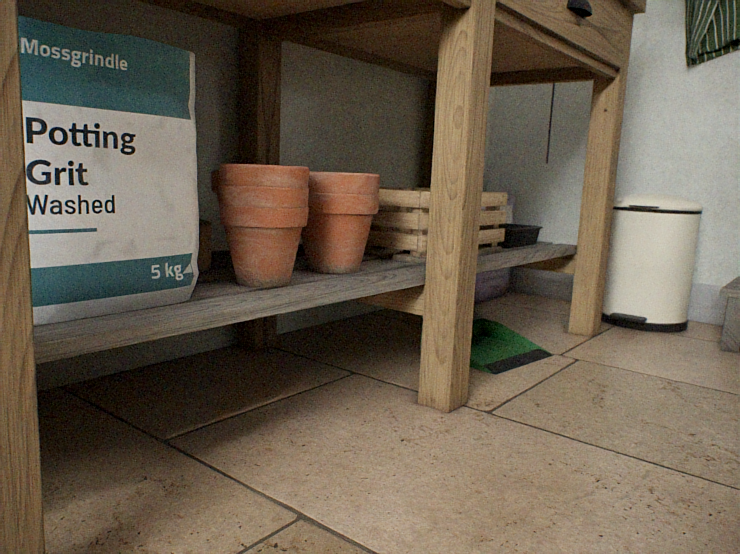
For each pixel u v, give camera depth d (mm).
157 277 715
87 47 614
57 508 721
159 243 710
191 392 1111
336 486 799
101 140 639
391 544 678
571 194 2099
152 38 1165
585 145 2052
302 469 841
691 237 1695
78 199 627
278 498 765
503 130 2232
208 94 1280
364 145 1702
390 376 1247
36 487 510
